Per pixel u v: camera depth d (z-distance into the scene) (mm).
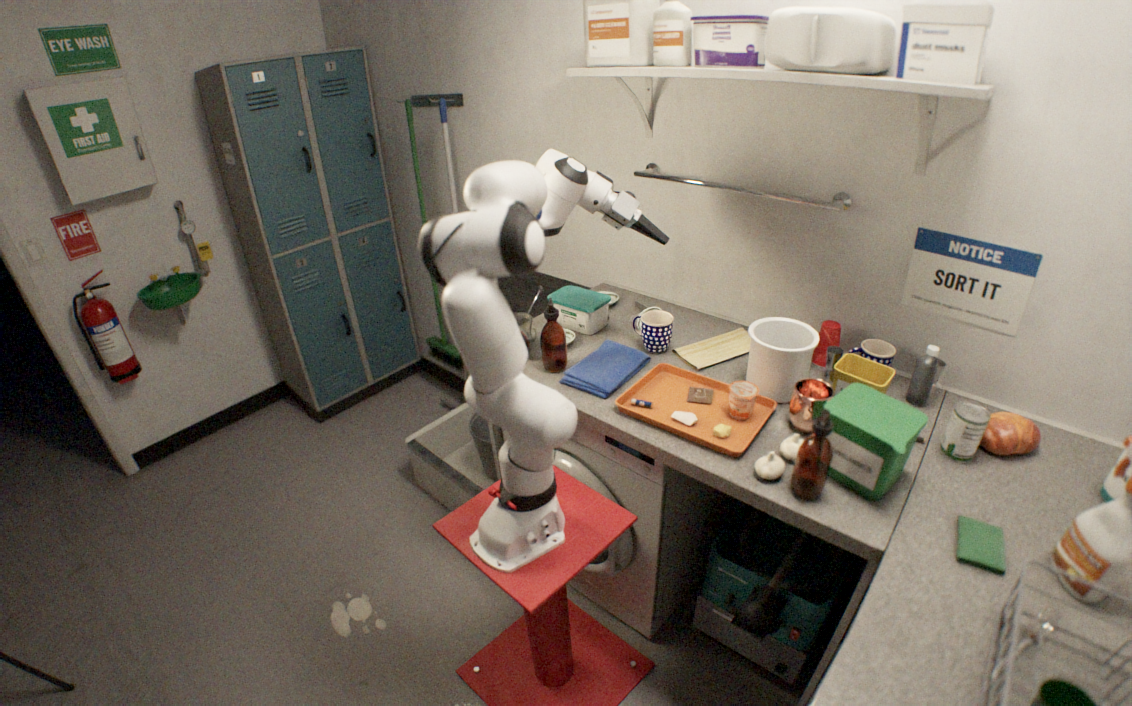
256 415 2854
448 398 2935
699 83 1375
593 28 1320
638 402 1253
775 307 1502
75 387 2127
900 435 882
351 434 2684
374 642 1666
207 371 2611
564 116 1732
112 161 1903
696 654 1590
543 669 1464
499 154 2015
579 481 1327
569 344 1536
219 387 2685
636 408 1254
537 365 1446
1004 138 951
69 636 1612
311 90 2184
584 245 1913
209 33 2128
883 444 878
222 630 1676
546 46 1657
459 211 2331
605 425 1225
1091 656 604
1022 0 835
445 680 1549
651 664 1561
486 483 2261
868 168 1175
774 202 1377
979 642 671
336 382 2746
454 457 2416
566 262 2010
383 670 1575
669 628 1683
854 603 978
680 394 1292
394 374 3058
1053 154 900
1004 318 1081
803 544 1351
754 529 1540
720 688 1480
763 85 1262
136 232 2166
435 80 2088
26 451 2578
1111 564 649
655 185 1611
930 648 676
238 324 2677
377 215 2643
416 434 2268
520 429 983
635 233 1738
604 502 1260
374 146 2466
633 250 1773
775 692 1447
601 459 1407
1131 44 754
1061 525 830
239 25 2211
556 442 973
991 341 1121
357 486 2347
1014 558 787
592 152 1718
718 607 1462
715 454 1101
